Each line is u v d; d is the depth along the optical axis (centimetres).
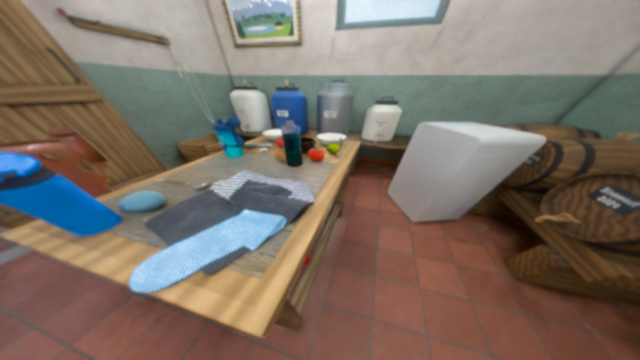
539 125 129.9
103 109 108.0
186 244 29.9
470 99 163.8
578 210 77.2
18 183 23.4
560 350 69.3
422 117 185.9
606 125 124.6
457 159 90.9
